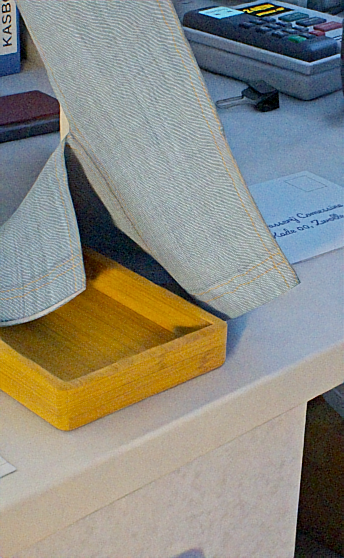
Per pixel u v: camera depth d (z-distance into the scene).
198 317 0.678
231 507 0.716
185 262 0.681
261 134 1.016
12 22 1.089
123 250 0.787
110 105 0.661
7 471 0.579
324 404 1.747
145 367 0.633
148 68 0.640
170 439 0.628
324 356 0.705
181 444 0.636
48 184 0.692
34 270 0.686
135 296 0.713
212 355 0.668
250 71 1.125
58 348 0.669
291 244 0.824
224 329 0.667
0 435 0.606
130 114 0.656
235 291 0.669
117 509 0.640
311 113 1.072
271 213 0.868
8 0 1.078
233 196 0.642
